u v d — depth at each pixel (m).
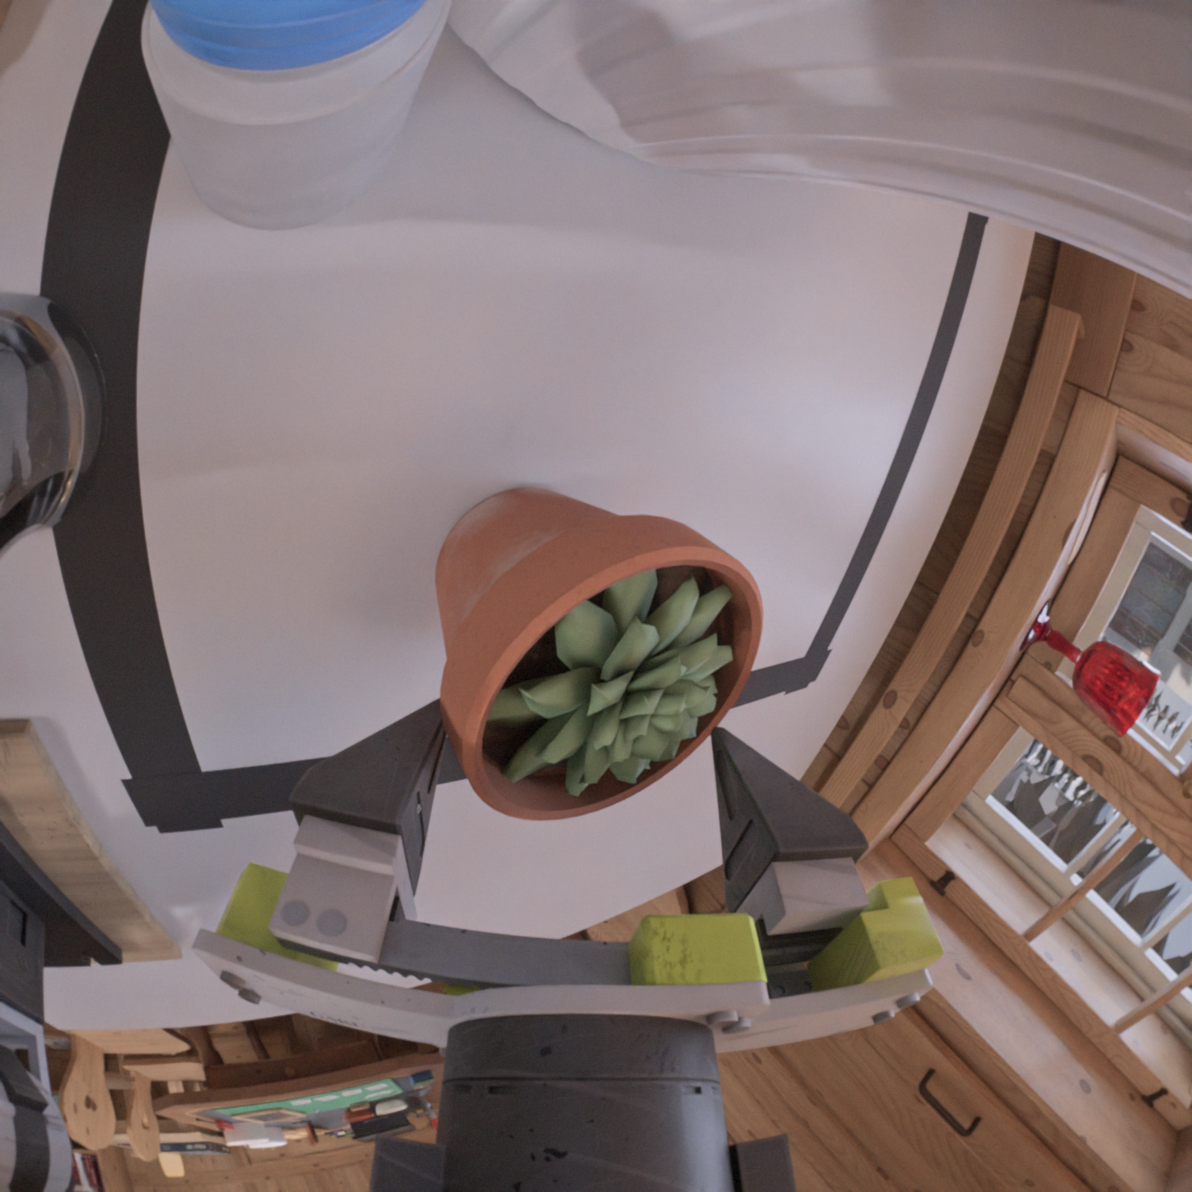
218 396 0.117
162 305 0.094
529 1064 0.060
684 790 0.407
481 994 0.073
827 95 0.057
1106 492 0.422
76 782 0.137
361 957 0.077
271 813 0.203
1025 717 0.528
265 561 0.151
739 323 0.197
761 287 0.192
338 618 0.177
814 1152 0.531
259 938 0.079
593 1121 0.051
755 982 0.074
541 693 0.122
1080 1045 0.332
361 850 0.092
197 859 0.191
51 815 0.125
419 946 0.083
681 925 0.085
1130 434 0.312
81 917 0.147
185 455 0.120
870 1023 0.093
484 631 0.118
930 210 0.212
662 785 0.380
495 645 0.114
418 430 0.158
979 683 0.460
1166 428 0.268
